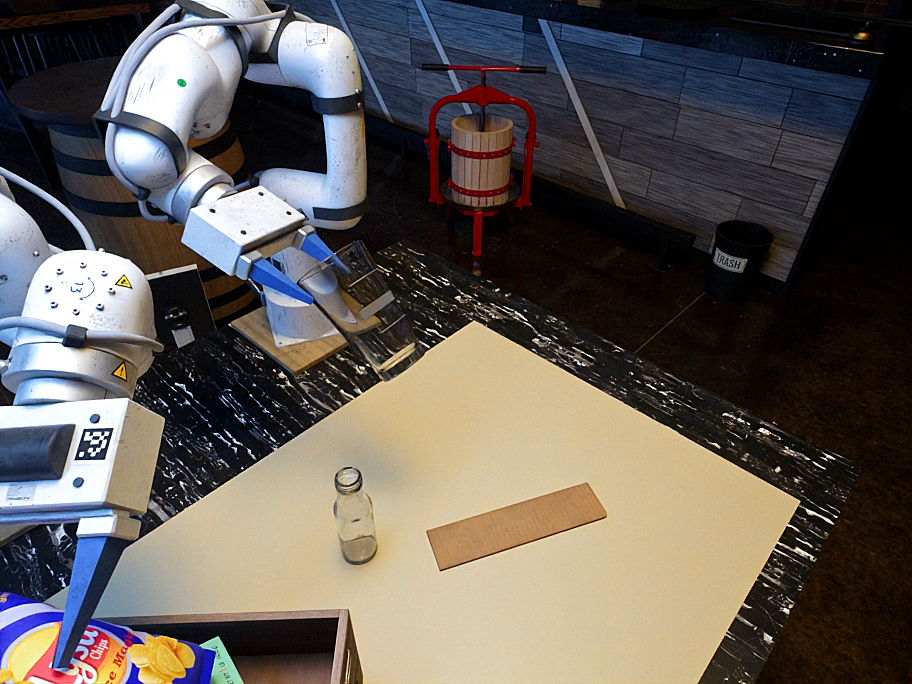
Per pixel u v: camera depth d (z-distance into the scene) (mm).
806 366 2338
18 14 2969
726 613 666
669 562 714
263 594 677
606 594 681
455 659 624
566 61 2944
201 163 660
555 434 872
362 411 904
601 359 1010
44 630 363
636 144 2879
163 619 514
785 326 2541
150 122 598
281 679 540
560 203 3375
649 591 685
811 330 2521
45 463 357
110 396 416
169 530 741
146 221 2064
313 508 768
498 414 902
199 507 767
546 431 876
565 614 663
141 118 597
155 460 408
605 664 622
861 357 2385
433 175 2963
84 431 377
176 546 724
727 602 676
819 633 1524
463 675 612
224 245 624
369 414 900
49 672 339
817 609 1573
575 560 714
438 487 795
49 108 1820
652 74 2673
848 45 1972
